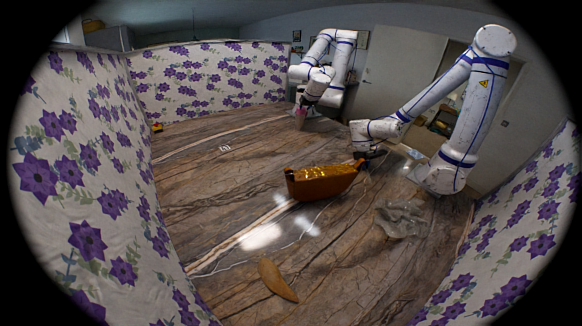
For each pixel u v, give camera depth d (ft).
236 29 14.048
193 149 2.990
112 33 1.942
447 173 1.623
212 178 2.422
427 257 1.485
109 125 1.295
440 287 1.092
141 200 1.440
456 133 1.457
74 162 0.609
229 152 2.979
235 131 3.623
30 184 0.239
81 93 0.765
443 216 1.999
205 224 1.786
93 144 0.900
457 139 1.453
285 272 1.406
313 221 1.956
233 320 0.905
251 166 2.709
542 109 2.217
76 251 0.334
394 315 0.934
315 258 1.556
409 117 2.142
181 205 1.960
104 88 1.250
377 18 5.122
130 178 1.429
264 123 4.014
